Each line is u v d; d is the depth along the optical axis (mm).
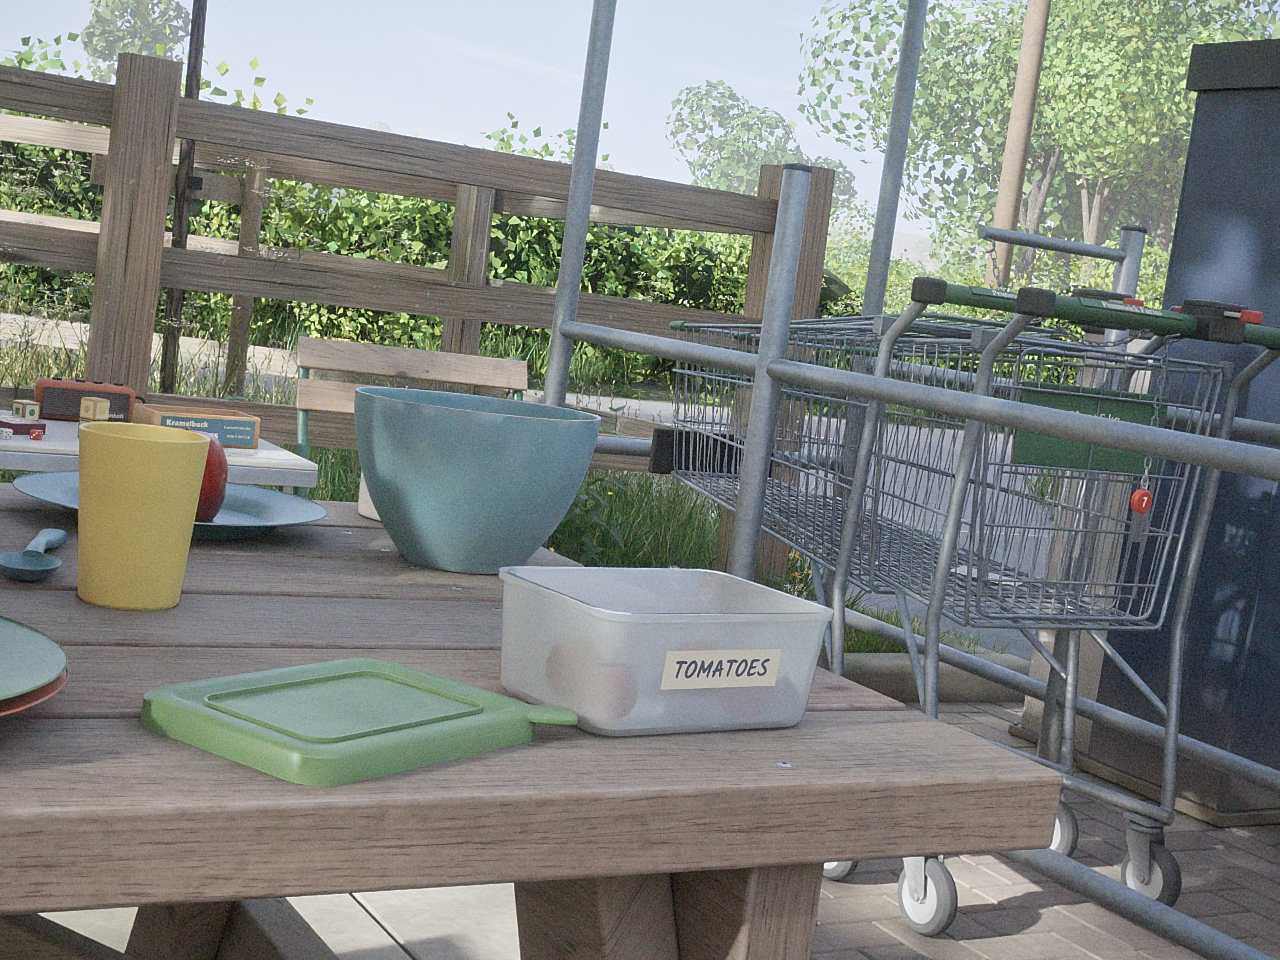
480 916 2658
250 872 703
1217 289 3825
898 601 3013
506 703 854
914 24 4003
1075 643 3307
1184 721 3835
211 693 809
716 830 814
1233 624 3735
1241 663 3713
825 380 2868
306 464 2973
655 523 5215
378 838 728
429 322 14207
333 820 717
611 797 782
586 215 3668
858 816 855
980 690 4669
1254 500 3707
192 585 1102
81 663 877
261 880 706
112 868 674
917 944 2788
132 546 1000
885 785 861
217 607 1048
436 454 1216
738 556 3055
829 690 1045
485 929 2608
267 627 1013
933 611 2805
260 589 1118
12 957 1127
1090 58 49117
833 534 3164
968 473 2766
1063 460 2903
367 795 727
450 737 791
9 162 12635
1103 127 49685
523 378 3416
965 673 4633
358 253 13514
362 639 1014
